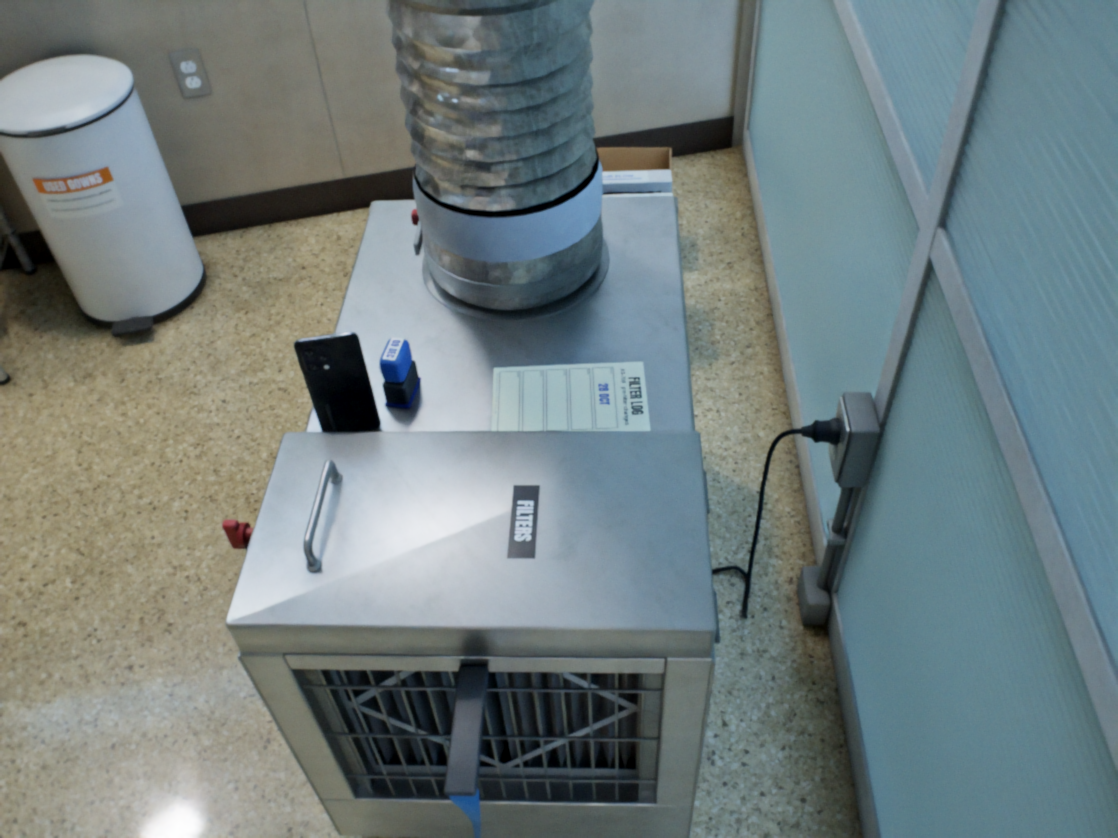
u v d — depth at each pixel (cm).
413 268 146.4
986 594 98.3
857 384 151.6
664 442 112.4
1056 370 82.7
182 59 227.5
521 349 132.9
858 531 151.3
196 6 220.1
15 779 157.8
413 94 119.7
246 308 239.4
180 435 210.4
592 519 105.2
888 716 134.4
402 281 144.3
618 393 125.9
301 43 231.6
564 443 113.0
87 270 222.8
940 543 112.3
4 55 217.8
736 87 267.3
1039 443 86.0
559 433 114.1
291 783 155.7
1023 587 89.4
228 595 181.2
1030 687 87.9
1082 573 77.9
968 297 102.2
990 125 96.5
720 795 151.4
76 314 240.8
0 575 186.5
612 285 141.6
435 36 108.9
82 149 202.2
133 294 229.1
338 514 107.1
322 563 102.7
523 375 129.0
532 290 134.3
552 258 132.0
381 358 121.5
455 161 122.0
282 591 100.4
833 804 149.6
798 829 147.3
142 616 178.7
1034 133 86.2
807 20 187.9
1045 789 84.3
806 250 190.8
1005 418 92.0
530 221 126.4
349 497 108.8
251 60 231.7
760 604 175.0
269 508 108.1
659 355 130.9
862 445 136.3
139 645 174.5
